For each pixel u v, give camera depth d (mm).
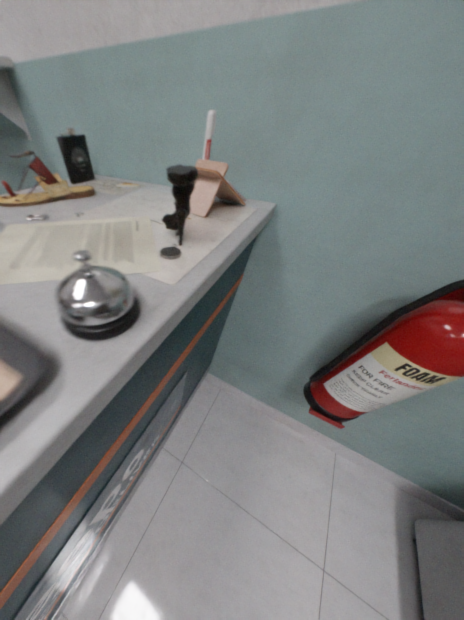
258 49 325
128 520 776
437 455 636
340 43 283
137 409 316
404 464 740
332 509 792
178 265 266
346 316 516
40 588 304
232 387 1050
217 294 426
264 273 562
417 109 284
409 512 784
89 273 162
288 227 460
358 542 731
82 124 574
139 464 557
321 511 788
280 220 460
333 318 538
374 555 710
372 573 682
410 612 629
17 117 666
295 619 623
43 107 607
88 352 174
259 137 390
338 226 411
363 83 293
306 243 461
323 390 555
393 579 673
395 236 376
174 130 460
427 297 337
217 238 320
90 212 407
